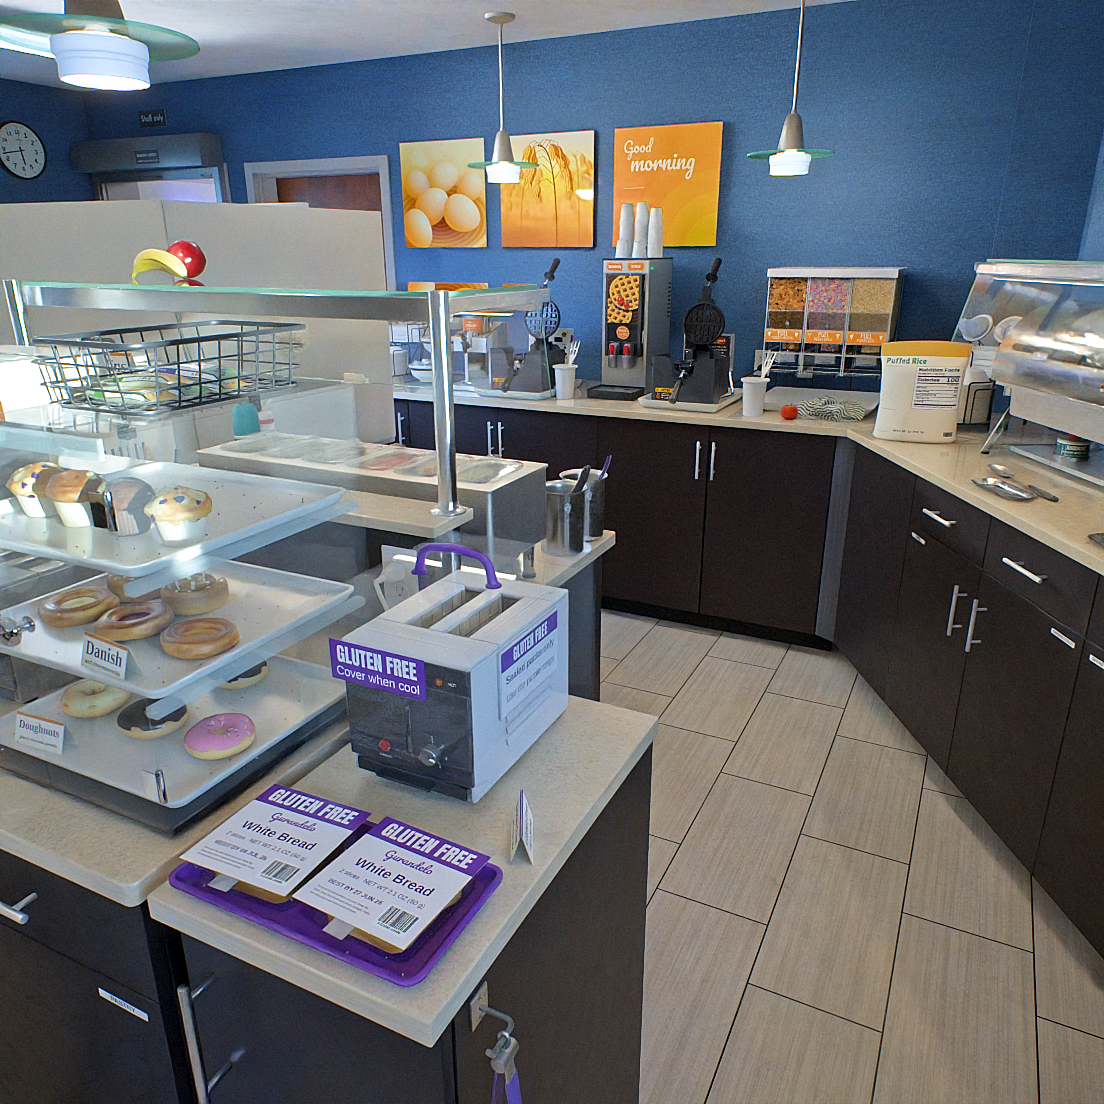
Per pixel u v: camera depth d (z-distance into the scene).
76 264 2.711
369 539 1.451
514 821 0.990
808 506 3.331
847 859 2.364
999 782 2.280
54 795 1.067
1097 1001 1.927
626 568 3.776
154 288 1.604
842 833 2.468
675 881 2.284
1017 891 2.249
